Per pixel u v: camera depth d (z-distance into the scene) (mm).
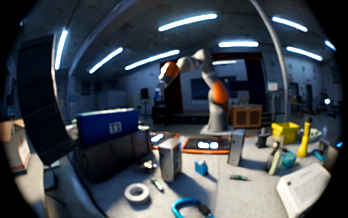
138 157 347
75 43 2572
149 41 4300
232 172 234
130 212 121
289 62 3038
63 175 633
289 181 67
